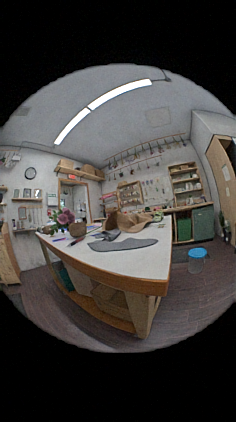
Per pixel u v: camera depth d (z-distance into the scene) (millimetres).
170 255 130
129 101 816
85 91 415
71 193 4634
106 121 1315
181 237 1679
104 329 222
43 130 876
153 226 413
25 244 1011
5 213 669
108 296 491
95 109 924
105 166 3430
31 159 1207
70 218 494
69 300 544
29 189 1253
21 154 891
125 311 253
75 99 527
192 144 1765
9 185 756
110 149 2403
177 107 754
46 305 294
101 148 2274
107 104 853
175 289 617
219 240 1104
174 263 1152
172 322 192
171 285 708
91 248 218
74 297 461
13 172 806
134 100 787
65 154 2055
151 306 129
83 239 340
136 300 129
